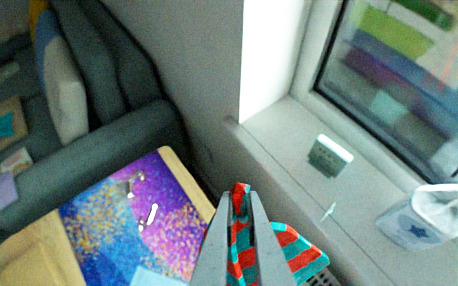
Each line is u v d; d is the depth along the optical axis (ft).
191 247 1.844
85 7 3.872
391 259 1.376
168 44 2.431
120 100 3.158
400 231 1.303
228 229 0.347
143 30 2.933
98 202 2.048
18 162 3.348
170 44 2.381
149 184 2.144
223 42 1.535
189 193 2.095
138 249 1.835
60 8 3.756
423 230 1.161
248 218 0.395
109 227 1.930
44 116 3.953
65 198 2.941
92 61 2.617
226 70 1.699
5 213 2.503
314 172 1.724
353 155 1.797
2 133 3.609
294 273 0.577
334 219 1.532
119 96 3.105
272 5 1.291
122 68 2.894
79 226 1.930
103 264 1.767
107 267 1.755
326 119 1.918
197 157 4.279
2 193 2.488
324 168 1.709
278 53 1.643
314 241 1.963
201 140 3.379
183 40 2.056
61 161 2.801
